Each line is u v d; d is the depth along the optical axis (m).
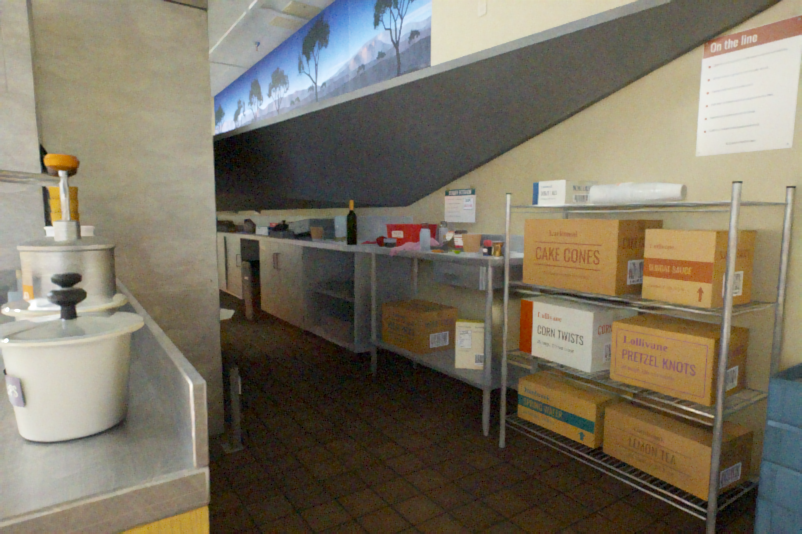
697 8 1.796
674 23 1.868
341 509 1.881
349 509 1.882
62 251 0.670
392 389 3.184
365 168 3.234
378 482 2.073
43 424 0.434
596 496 1.976
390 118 2.701
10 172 0.673
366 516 1.837
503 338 2.329
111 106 1.843
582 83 2.223
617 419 1.959
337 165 3.262
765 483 1.485
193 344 2.085
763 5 1.744
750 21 1.813
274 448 2.372
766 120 1.787
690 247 1.694
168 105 1.947
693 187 2.009
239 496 1.970
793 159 1.732
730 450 1.726
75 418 0.441
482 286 2.457
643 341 1.833
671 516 1.847
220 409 2.175
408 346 3.108
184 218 2.018
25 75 1.255
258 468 2.184
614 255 1.899
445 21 3.205
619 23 1.908
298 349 4.133
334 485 2.048
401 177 3.260
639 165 2.190
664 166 2.100
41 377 0.425
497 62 2.196
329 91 4.620
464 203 3.155
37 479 0.380
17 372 0.427
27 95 1.261
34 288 0.673
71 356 0.430
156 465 0.401
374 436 2.503
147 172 1.929
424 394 3.095
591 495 1.982
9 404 0.530
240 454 2.312
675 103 2.047
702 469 1.687
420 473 2.145
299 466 2.202
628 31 1.934
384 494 1.983
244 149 3.283
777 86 1.754
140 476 0.384
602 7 2.291
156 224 1.963
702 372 1.678
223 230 6.689
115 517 0.366
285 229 4.950
